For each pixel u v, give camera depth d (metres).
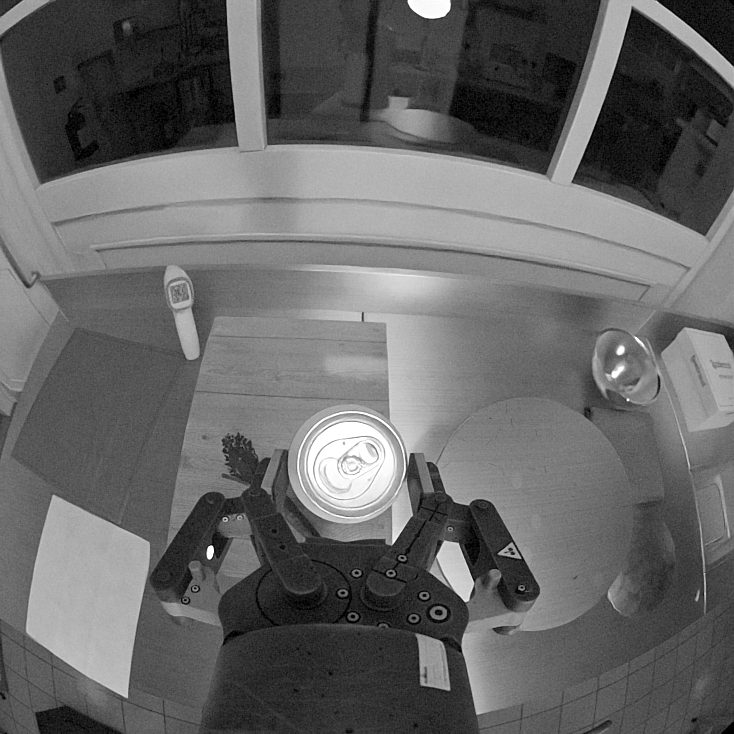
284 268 0.585
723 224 0.516
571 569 0.329
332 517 0.180
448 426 0.558
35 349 0.993
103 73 1.575
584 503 0.374
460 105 1.910
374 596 0.097
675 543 0.434
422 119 0.509
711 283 0.620
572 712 0.792
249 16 0.327
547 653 0.358
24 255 0.619
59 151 1.474
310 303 0.653
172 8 2.026
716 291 0.604
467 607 0.100
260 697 0.051
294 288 0.620
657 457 0.528
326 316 0.662
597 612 0.386
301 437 0.187
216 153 0.531
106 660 0.306
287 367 0.596
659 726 0.570
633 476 0.507
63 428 0.500
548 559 0.338
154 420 0.529
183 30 2.431
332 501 0.176
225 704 0.051
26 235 0.567
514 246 0.709
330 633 0.067
